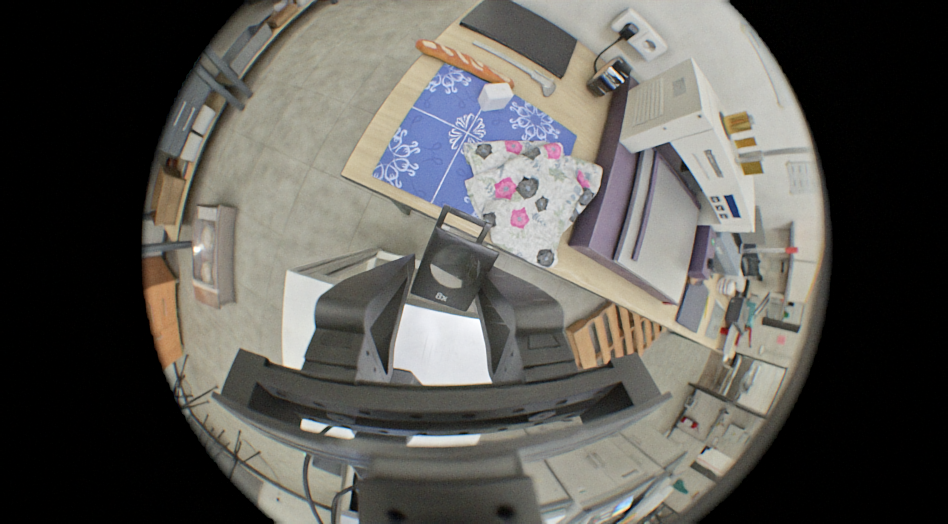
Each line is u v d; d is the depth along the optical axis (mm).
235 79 540
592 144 508
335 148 1068
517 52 436
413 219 1229
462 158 416
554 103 472
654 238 448
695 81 236
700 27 200
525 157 388
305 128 993
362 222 1147
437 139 400
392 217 1195
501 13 405
